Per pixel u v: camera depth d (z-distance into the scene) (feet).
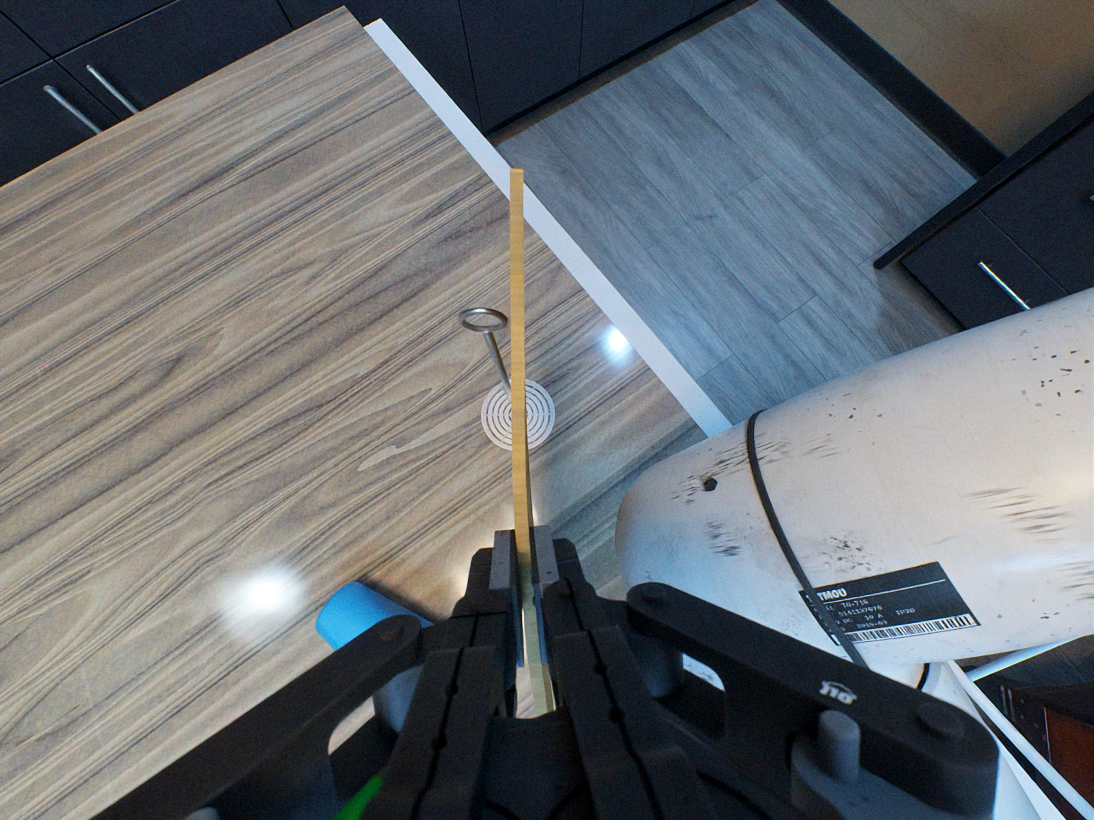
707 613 0.286
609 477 1.493
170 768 0.204
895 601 0.494
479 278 1.681
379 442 1.525
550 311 1.646
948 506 0.458
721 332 4.506
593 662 0.230
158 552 1.436
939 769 0.178
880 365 0.601
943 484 0.462
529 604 0.426
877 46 5.056
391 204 1.765
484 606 0.312
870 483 0.507
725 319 4.542
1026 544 0.425
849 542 0.513
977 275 3.909
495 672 0.239
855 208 4.873
